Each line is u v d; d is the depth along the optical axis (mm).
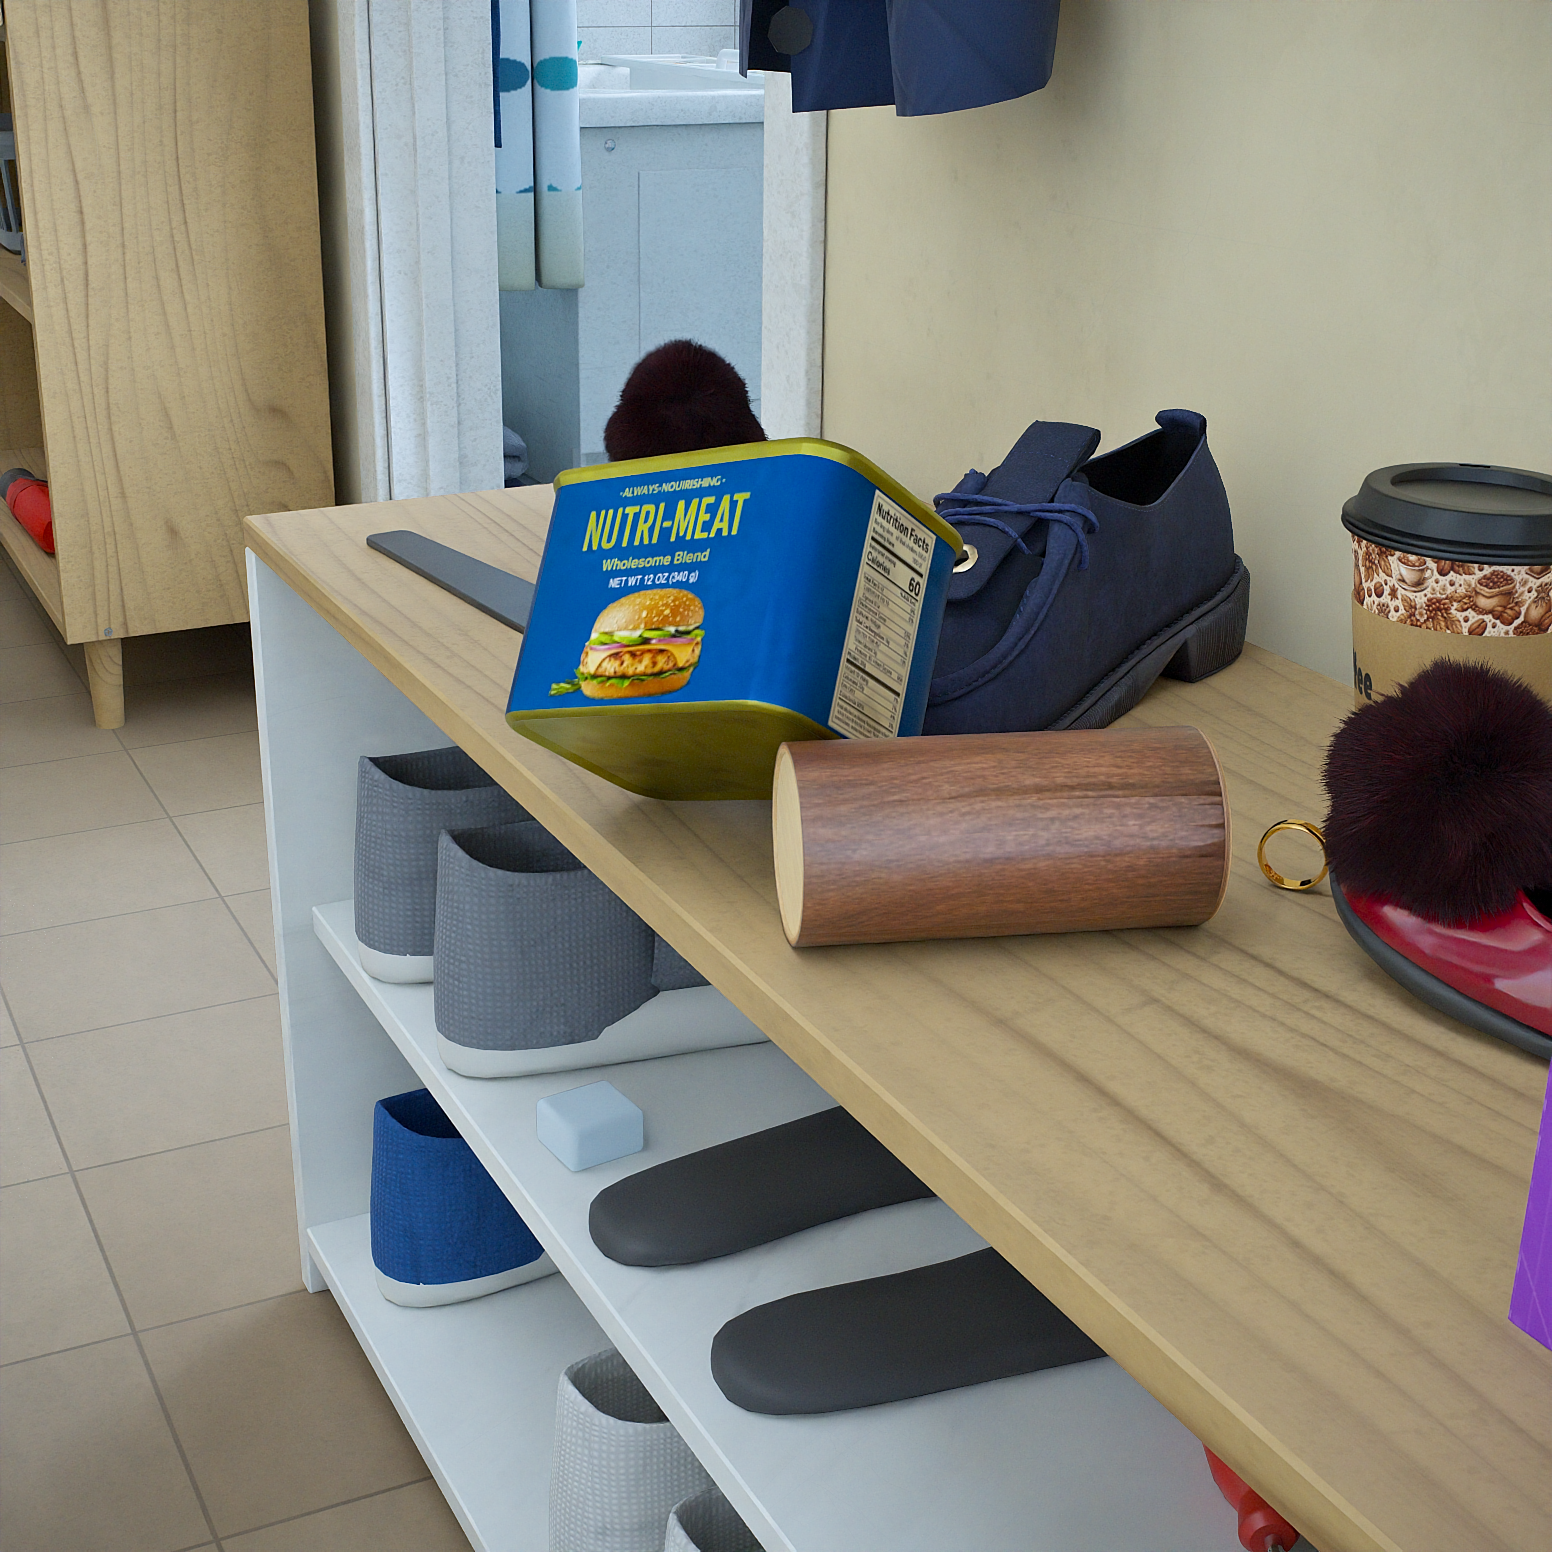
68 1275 1265
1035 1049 580
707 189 2913
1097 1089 560
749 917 657
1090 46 984
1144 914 631
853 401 1232
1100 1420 770
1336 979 621
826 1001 605
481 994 973
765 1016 616
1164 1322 465
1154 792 620
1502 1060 577
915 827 608
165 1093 1467
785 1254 867
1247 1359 453
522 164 2763
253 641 1121
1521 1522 405
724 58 3255
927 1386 775
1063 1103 553
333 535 1067
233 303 2034
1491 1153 532
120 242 1968
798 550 639
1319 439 887
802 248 1229
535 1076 1000
